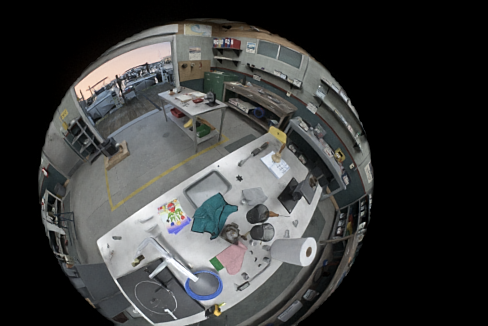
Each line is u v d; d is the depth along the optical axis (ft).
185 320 0.841
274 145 2.575
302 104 3.791
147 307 0.853
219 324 2.005
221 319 2.205
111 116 9.084
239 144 6.317
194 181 1.932
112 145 4.797
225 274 1.348
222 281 1.291
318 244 3.536
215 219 1.706
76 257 2.388
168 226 1.655
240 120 7.575
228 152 5.992
